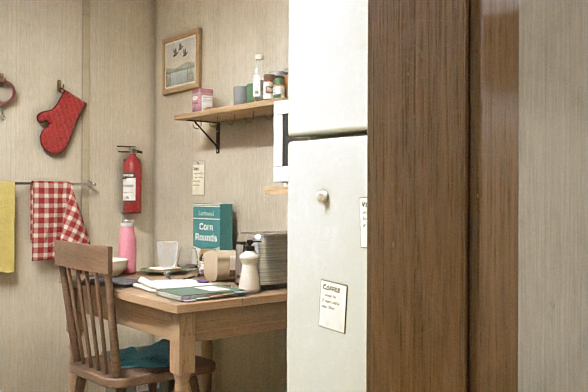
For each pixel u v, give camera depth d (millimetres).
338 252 1457
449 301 558
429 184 575
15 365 3153
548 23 629
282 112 2168
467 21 552
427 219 576
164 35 3533
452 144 557
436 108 570
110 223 3448
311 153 1524
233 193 3059
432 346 571
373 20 625
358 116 1415
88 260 2376
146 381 2407
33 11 3207
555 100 637
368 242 634
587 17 675
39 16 3225
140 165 3450
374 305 621
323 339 1490
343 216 1446
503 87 563
